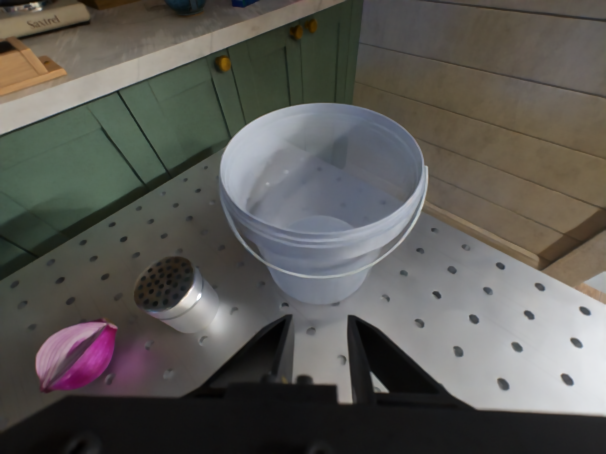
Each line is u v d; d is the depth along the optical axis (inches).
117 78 17.98
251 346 3.74
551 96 27.57
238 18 23.03
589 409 10.63
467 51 30.04
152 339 13.29
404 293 14.04
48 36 22.61
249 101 28.86
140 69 18.69
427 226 16.72
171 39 20.39
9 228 18.97
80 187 21.22
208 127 27.07
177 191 20.13
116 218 18.71
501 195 37.51
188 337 13.24
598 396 10.87
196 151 27.48
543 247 38.02
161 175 25.60
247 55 25.82
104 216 23.86
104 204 23.31
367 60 38.80
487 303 13.47
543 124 29.42
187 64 22.14
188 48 20.30
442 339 12.52
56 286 15.52
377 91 40.75
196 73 23.07
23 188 18.62
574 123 27.65
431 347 12.33
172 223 18.11
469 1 27.39
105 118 19.80
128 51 19.17
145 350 12.98
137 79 18.86
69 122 18.37
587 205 31.29
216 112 26.86
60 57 19.11
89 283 15.52
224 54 24.05
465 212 43.31
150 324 13.77
